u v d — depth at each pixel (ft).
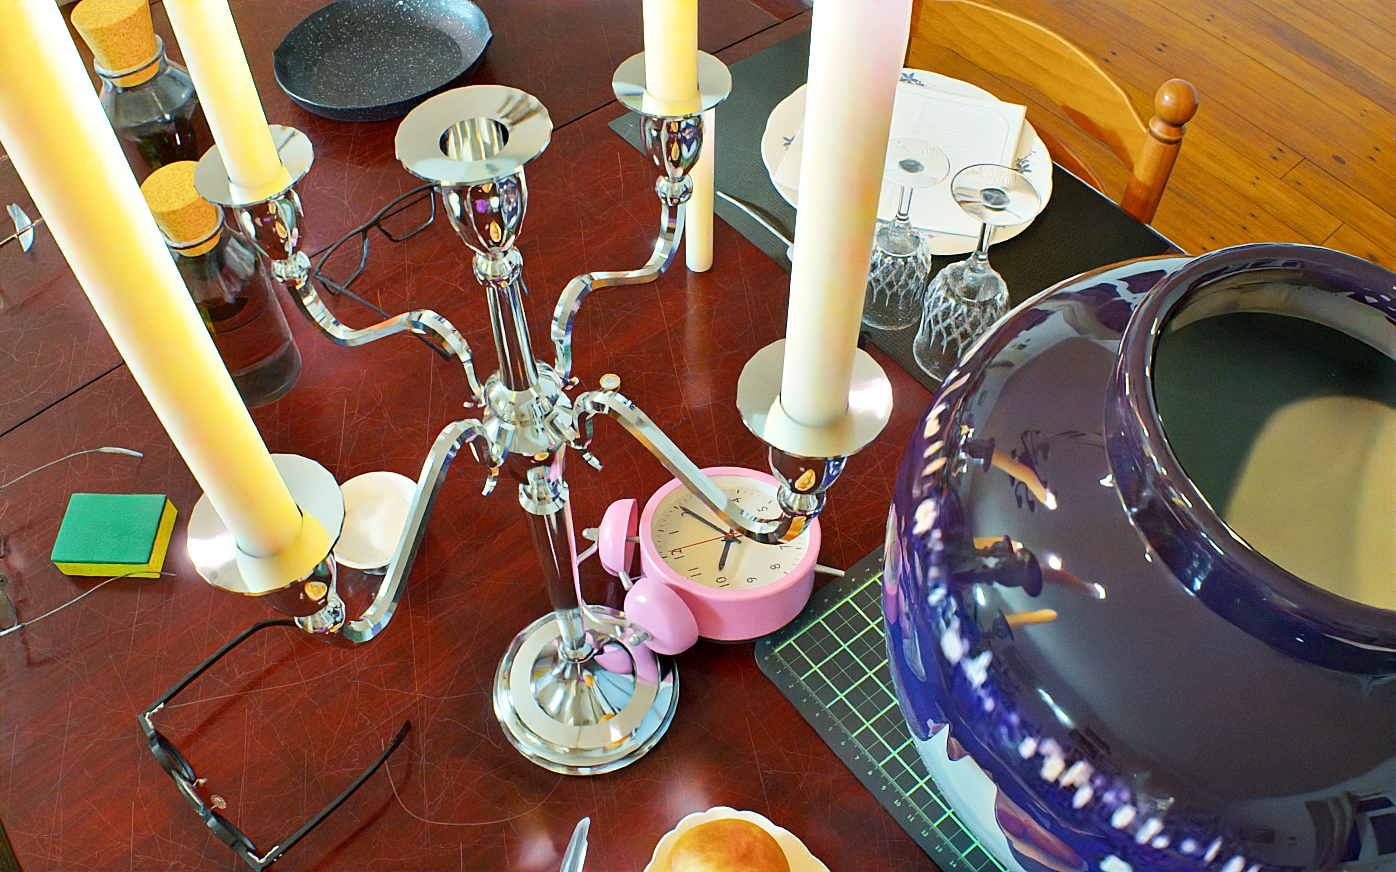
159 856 2.061
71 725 2.222
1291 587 1.163
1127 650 1.282
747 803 2.172
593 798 2.174
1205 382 2.067
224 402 0.918
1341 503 2.015
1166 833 1.246
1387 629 1.134
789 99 3.400
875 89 0.842
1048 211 3.224
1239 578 1.192
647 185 3.272
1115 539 1.343
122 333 0.808
